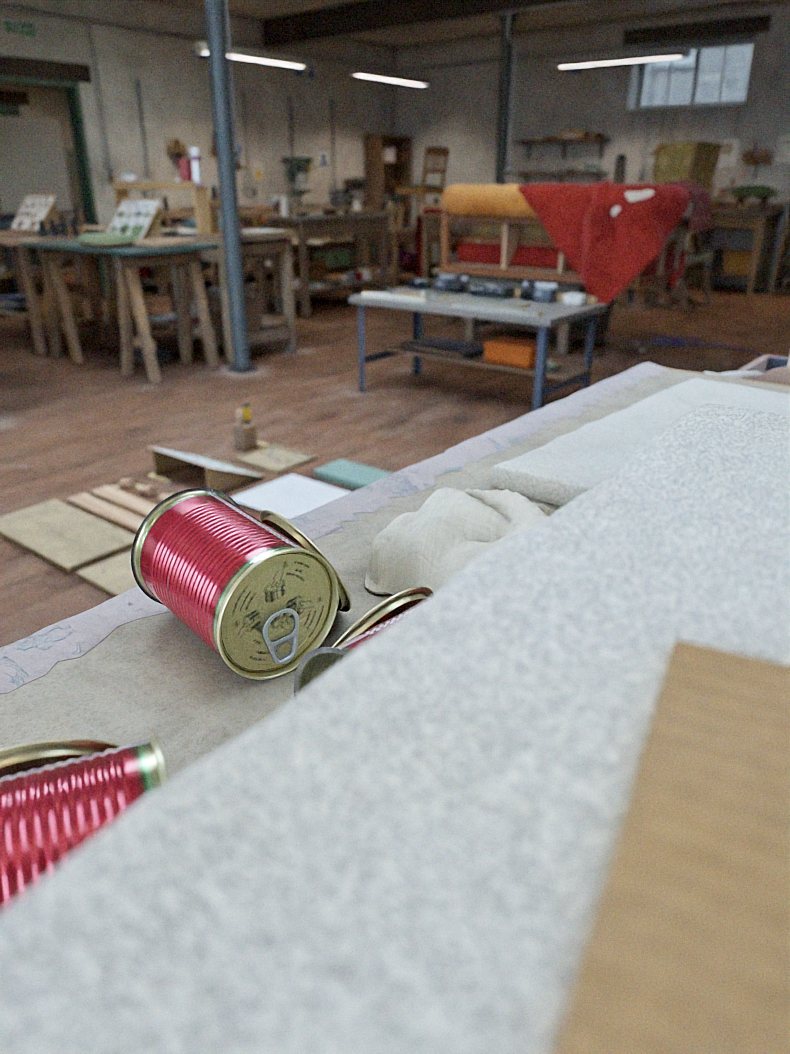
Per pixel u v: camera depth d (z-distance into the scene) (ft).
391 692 0.551
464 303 13.468
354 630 1.289
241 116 30.581
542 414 3.246
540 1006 0.340
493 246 18.922
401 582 1.813
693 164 22.734
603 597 0.671
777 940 0.352
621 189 15.850
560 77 31.888
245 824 0.436
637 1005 0.324
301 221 21.840
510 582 0.696
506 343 13.965
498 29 32.064
